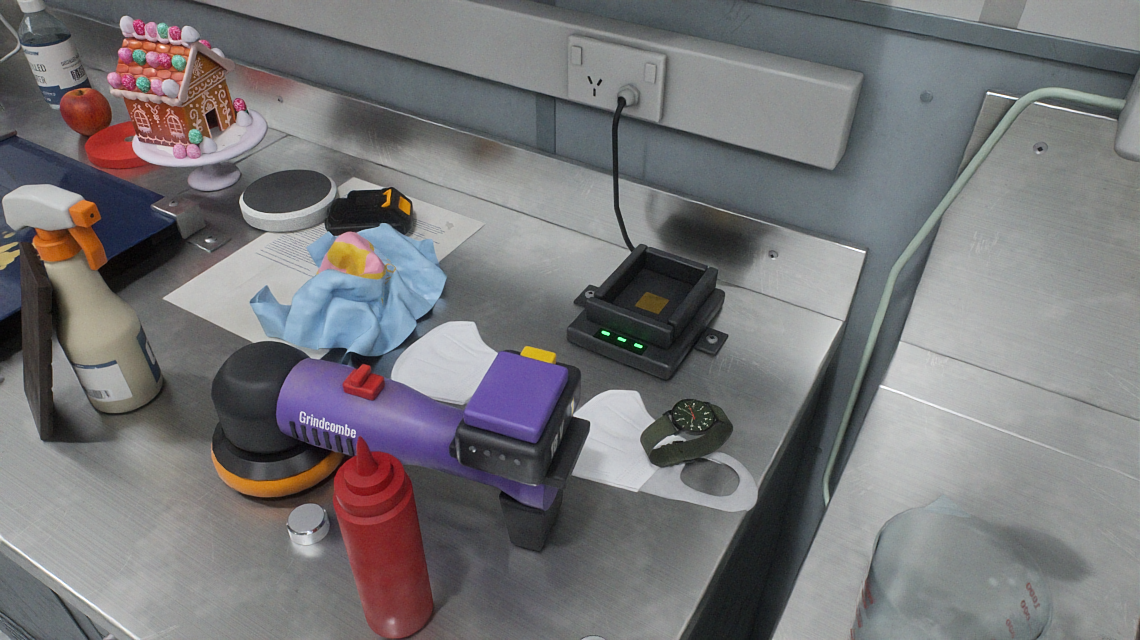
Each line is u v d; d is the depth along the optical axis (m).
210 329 0.941
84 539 0.722
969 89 0.760
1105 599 0.685
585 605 0.677
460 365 0.892
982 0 0.717
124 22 1.057
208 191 1.173
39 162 1.168
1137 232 0.745
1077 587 0.694
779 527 1.184
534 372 0.637
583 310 0.940
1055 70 0.715
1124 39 0.679
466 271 1.030
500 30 0.944
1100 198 0.745
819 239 0.917
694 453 0.796
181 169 1.220
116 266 1.032
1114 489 0.774
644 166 0.998
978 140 0.772
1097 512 0.754
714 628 0.886
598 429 0.822
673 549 0.719
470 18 0.957
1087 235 0.769
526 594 0.684
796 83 0.798
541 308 0.975
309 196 1.108
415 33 1.013
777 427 0.831
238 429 0.716
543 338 0.934
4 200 0.712
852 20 0.776
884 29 0.769
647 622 0.666
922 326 0.913
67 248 0.735
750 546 0.924
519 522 0.694
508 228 1.106
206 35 1.293
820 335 0.942
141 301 0.979
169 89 1.037
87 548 0.715
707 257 1.011
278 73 1.246
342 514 0.559
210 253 1.056
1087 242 0.772
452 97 1.097
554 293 0.997
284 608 0.673
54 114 1.355
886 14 0.758
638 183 1.005
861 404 1.029
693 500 0.758
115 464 0.787
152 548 0.716
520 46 0.942
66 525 0.733
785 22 0.813
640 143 0.982
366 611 0.638
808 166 0.886
